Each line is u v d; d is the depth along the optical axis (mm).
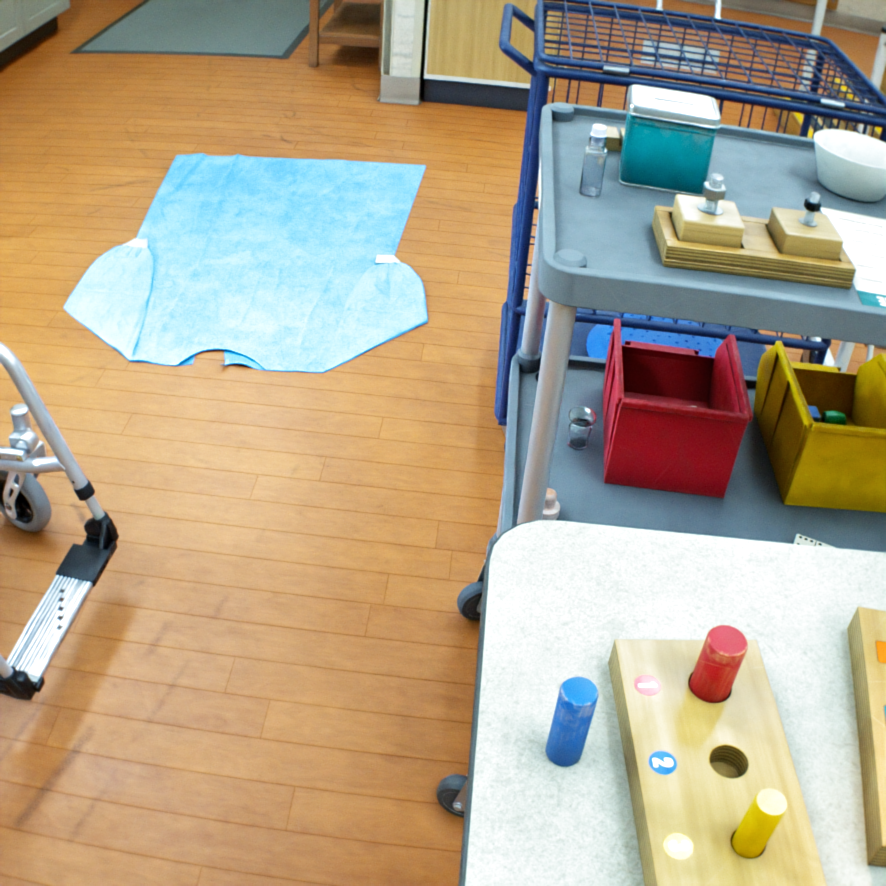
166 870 1282
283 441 2034
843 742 615
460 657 1625
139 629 1618
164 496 1878
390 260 2653
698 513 1173
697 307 837
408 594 1727
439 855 1338
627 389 1355
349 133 3400
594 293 839
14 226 2733
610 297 840
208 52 4107
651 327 1778
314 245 2704
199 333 2325
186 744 1450
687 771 566
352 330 2371
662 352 1342
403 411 2141
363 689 1560
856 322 830
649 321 1778
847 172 1026
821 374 1340
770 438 1268
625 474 1193
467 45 3542
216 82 3792
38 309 2380
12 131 3331
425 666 1605
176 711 1496
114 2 4853
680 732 589
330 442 2041
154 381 2169
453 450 2048
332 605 1695
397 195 2998
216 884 1274
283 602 1692
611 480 1201
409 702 1546
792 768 570
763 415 1305
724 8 5607
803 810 546
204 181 3007
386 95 3675
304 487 1927
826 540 1149
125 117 3452
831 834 560
